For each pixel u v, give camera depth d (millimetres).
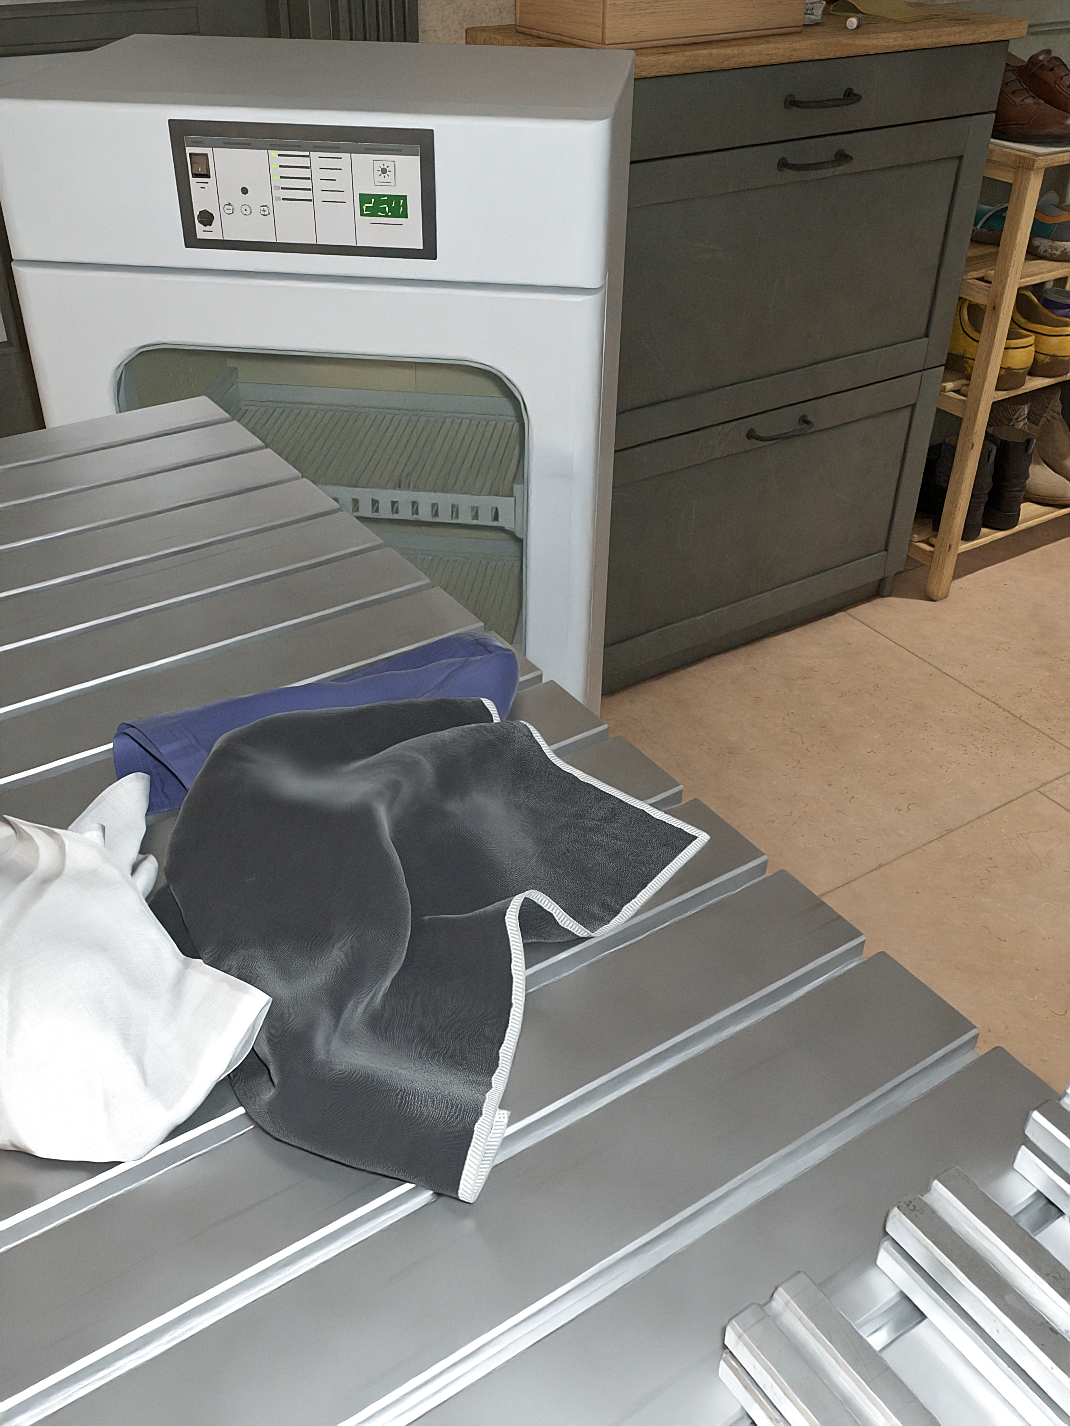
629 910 547
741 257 1875
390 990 508
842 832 1932
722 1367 381
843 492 2260
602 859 573
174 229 1095
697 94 1693
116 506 854
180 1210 430
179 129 1046
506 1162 446
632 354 1853
